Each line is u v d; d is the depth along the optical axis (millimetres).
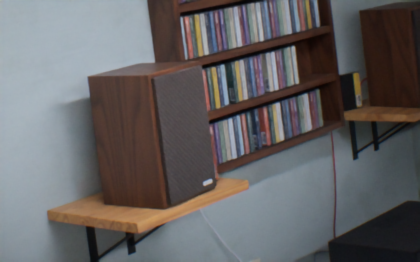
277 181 2896
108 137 2262
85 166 2400
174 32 2518
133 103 2202
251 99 2699
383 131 3290
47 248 2306
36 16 2323
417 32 2942
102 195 2387
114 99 2237
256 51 2816
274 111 2773
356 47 3207
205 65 2648
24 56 2292
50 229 2316
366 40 3064
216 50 2623
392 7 3023
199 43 2579
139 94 2188
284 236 2905
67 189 2357
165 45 2544
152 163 2188
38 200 2296
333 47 2967
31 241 2276
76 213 2248
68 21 2388
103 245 2425
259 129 2729
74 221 2244
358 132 3191
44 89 2327
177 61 2523
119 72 2277
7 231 2231
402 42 2966
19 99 2276
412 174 3401
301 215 2966
